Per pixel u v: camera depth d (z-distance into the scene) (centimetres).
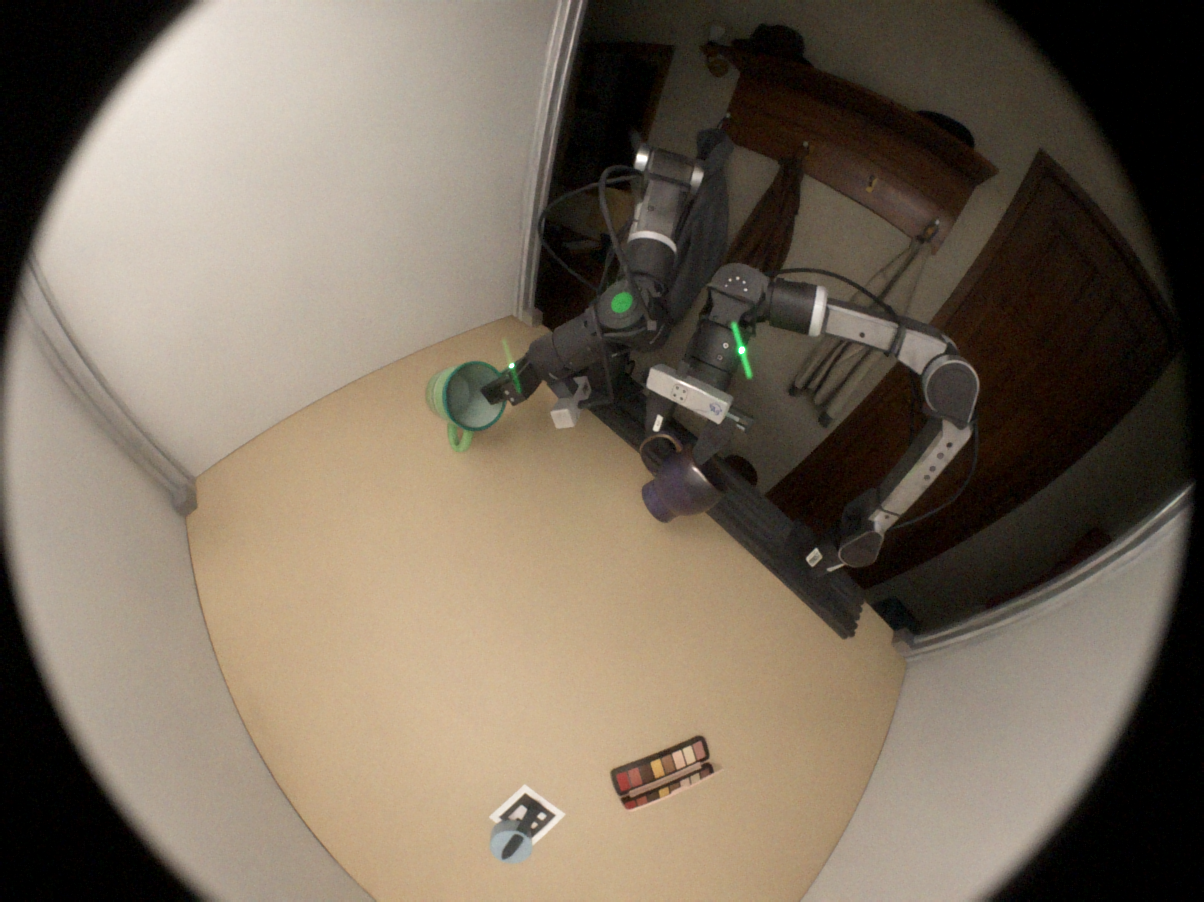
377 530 42.6
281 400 46.0
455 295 64.3
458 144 39.7
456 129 37.2
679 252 115.4
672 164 31.8
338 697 27.5
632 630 42.5
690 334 151.3
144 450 22.3
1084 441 35.3
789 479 148.3
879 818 19.6
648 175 31.3
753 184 93.2
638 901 17.2
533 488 53.1
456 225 52.2
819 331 29.0
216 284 25.1
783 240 94.3
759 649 43.2
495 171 48.6
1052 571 45.8
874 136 53.2
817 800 26.9
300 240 32.5
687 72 76.9
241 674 23.2
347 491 44.7
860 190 67.8
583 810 26.0
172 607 19.0
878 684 40.1
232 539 33.4
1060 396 41.4
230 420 38.3
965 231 49.7
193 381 28.8
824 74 41.3
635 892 18.3
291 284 35.8
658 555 50.4
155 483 25.1
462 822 22.1
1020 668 17.4
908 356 23.6
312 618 32.3
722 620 45.5
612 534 51.1
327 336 47.1
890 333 24.1
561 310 157.2
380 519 43.8
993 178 32.7
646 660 40.2
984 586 82.1
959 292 60.4
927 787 17.6
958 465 83.3
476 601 40.6
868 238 76.2
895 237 69.1
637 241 31.3
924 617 113.0
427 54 23.5
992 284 50.4
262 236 27.1
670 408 40.4
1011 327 50.5
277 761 18.5
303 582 34.6
